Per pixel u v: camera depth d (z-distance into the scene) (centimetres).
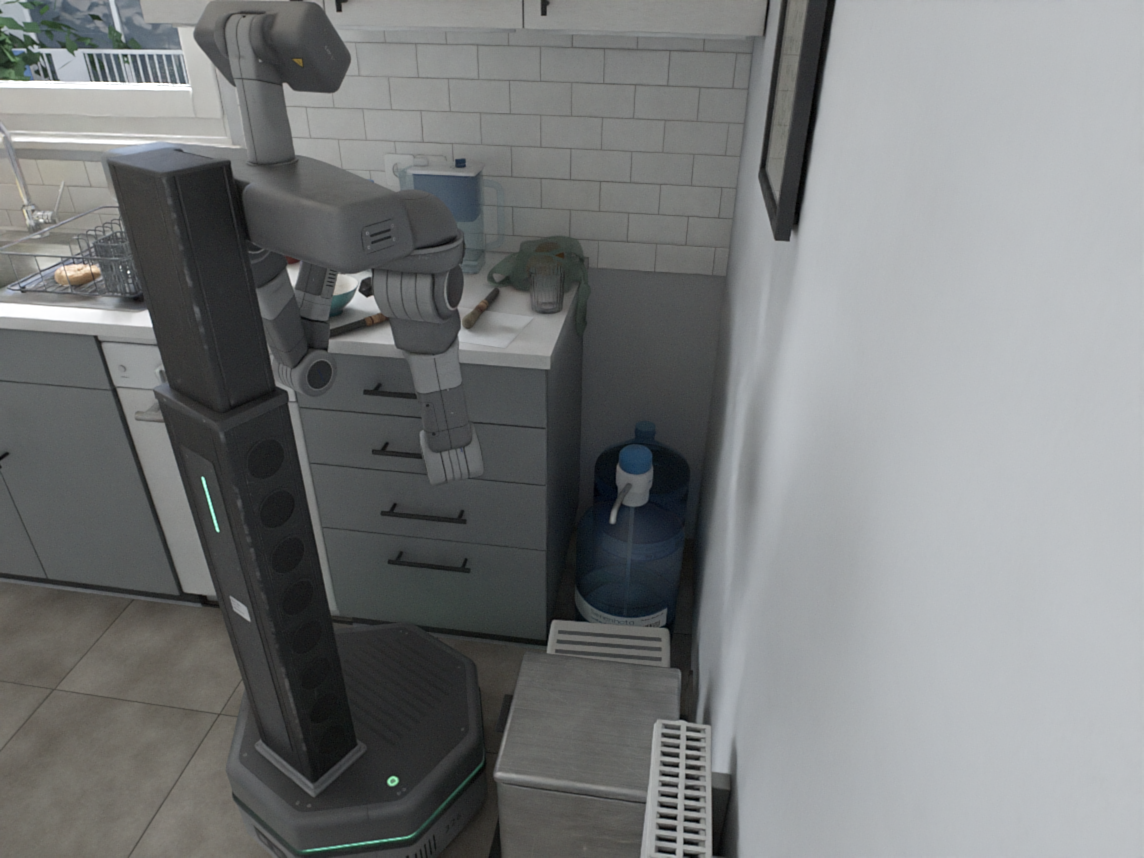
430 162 185.9
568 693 137.3
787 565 73.3
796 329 80.2
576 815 126.0
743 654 99.4
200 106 204.3
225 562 120.2
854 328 54.7
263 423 107.5
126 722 184.2
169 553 201.3
